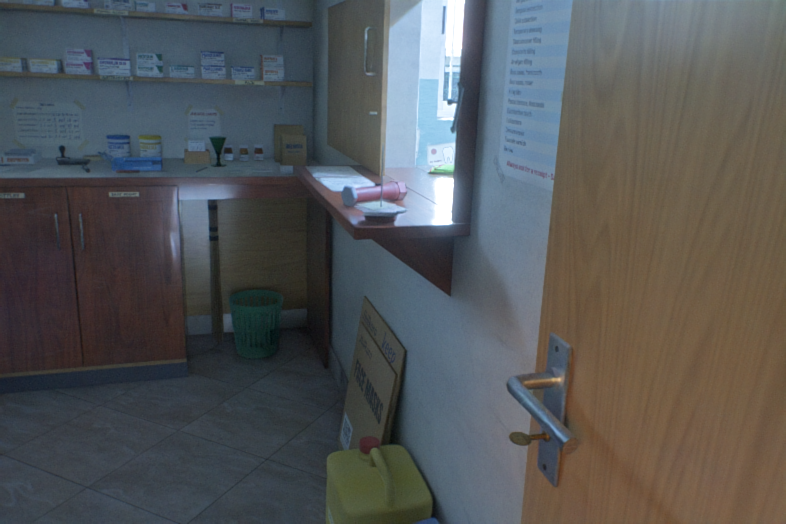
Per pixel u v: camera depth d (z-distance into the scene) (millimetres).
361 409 2259
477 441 1480
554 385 693
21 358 2721
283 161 3046
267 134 3305
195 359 3172
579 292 660
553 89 1102
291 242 3453
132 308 2782
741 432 465
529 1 1170
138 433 2529
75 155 3100
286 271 3487
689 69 501
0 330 2668
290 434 2552
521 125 1215
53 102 3020
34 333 2706
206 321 3459
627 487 596
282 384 2950
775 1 426
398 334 2044
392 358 2052
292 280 3509
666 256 533
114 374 2899
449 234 1450
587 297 646
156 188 2685
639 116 559
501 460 1363
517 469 1295
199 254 3343
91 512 2086
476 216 1432
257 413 2698
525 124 1200
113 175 2654
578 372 668
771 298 436
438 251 1554
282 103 3271
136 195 2672
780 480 436
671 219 525
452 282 1585
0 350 2688
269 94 3257
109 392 2834
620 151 586
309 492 2210
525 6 1184
